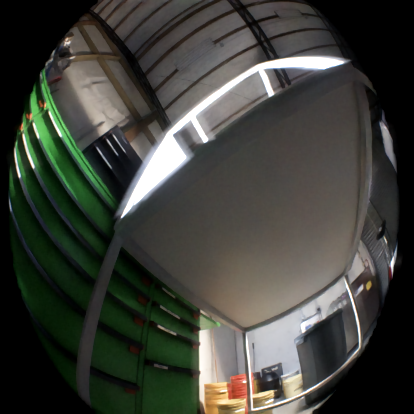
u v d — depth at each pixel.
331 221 0.487
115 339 0.407
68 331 0.254
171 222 0.470
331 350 0.553
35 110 0.247
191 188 0.410
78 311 0.312
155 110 3.529
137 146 2.464
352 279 1.754
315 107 0.283
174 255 0.552
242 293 0.722
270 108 0.284
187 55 3.276
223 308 0.815
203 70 3.566
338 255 0.631
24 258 0.175
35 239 0.250
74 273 0.373
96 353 0.308
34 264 0.208
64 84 0.973
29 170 0.251
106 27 2.262
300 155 0.356
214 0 2.449
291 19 2.307
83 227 0.473
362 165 0.338
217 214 0.456
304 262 0.617
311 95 0.245
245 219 0.468
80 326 0.308
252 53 3.176
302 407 0.408
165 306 0.722
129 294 0.564
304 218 0.472
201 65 3.513
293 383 0.956
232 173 0.389
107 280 0.356
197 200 0.430
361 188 0.387
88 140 1.323
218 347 2.096
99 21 1.766
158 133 3.469
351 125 0.282
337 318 0.693
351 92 0.224
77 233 0.417
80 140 1.208
